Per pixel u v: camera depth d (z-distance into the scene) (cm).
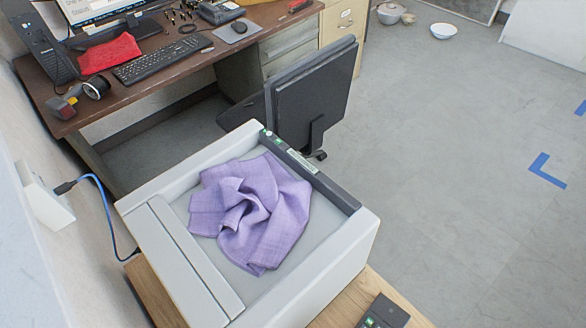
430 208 170.3
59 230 58.3
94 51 142.5
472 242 156.9
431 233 161.1
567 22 224.6
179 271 54.8
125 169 198.9
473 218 165.2
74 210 79.1
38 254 36.2
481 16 283.9
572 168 182.0
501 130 203.7
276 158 76.0
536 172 181.4
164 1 155.7
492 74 240.9
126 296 70.8
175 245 58.1
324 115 130.1
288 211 64.4
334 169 190.4
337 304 73.7
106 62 137.0
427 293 142.7
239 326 48.8
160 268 55.3
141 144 212.2
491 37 273.8
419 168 187.7
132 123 210.2
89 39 155.6
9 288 33.8
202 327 48.9
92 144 199.7
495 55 256.5
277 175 72.5
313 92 115.5
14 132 74.8
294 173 72.8
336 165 192.3
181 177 68.1
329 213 65.7
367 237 59.4
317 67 107.7
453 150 195.1
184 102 228.3
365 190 179.8
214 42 147.6
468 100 223.5
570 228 158.7
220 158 72.5
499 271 147.2
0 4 117.5
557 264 147.7
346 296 74.8
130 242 132.4
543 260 149.3
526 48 256.8
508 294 140.6
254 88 187.1
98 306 51.1
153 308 75.2
